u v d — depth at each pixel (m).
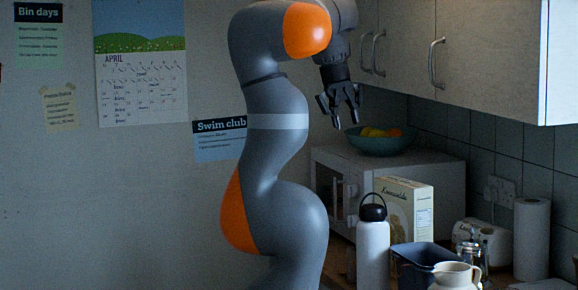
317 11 2.063
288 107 2.059
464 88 2.492
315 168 3.308
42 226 3.129
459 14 2.484
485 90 2.395
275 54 2.068
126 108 3.156
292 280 2.081
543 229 2.645
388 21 2.885
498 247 2.746
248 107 2.092
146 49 3.146
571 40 2.182
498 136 2.940
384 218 2.549
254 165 2.071
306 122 2.097
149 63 3.158
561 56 2.179
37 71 3.041
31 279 3.146
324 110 2.507
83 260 3.196
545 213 2.639
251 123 2.084
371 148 3.081
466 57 2.469
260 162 2.068
